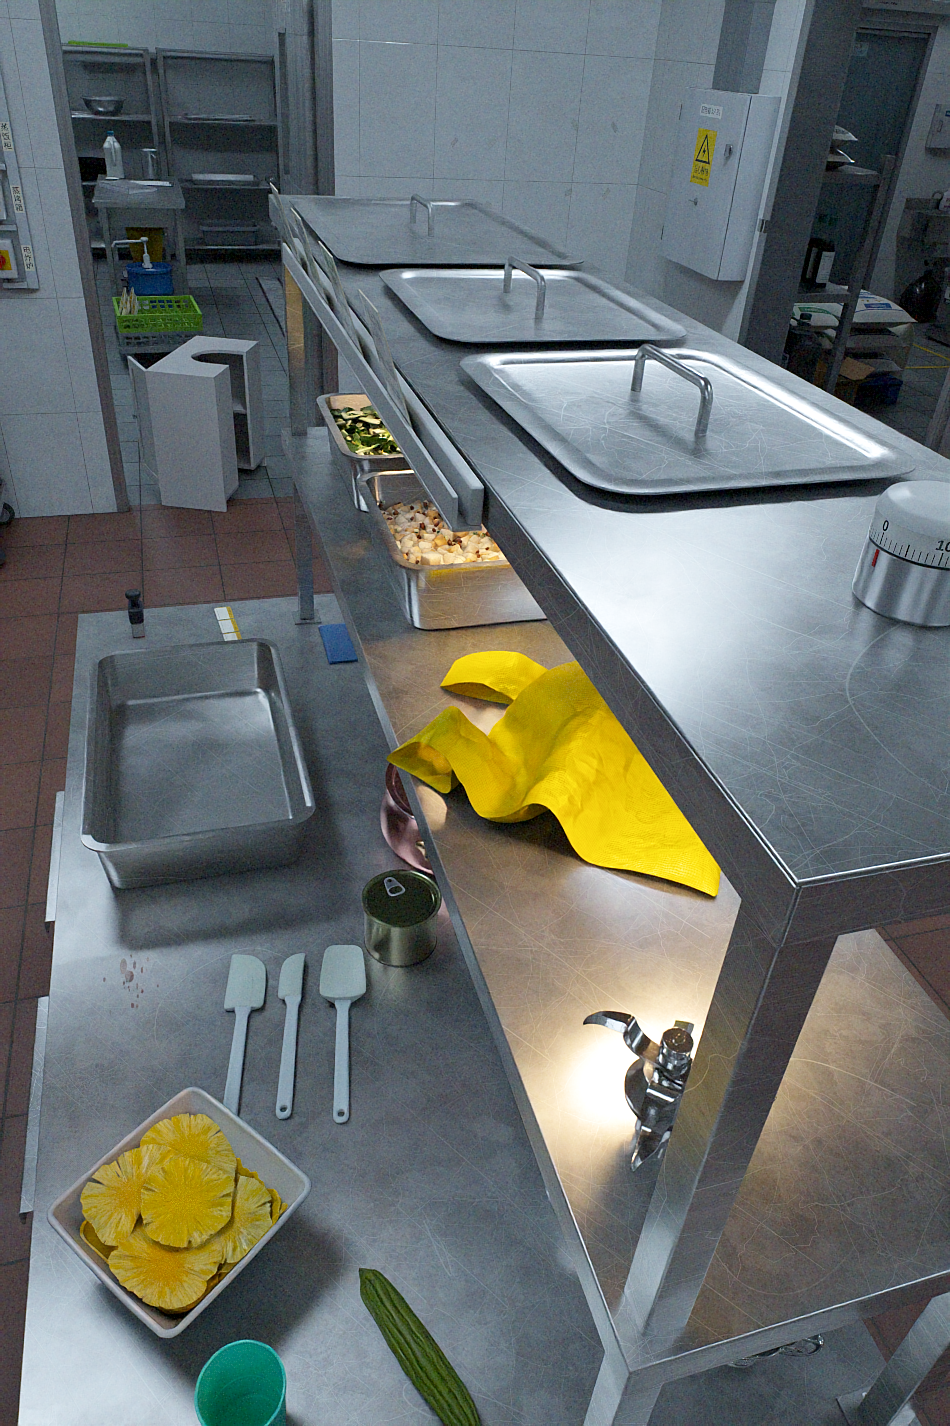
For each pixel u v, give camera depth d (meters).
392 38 3.653
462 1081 1.186
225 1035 1.221
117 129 8.443
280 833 1.421
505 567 1.224
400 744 1.070
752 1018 0.423
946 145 7.912
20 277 3.755
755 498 0.648
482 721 1.114
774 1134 0.709
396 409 0.788
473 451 0.690
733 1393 0.926
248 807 1.574
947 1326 0.778
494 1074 1.197
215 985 1.283
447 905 0.916
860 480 0.687
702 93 3.405
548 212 4.155
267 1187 1.005
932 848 0.369
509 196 4.077
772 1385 0.933
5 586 3.753
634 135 4.077
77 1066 1.173
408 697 1.146
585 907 0.885
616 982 0.816
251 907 1.399
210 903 1.400
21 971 2.268
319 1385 0.912
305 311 4.446
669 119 3.878
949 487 0.510
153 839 1.358
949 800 0.394
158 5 8.046
